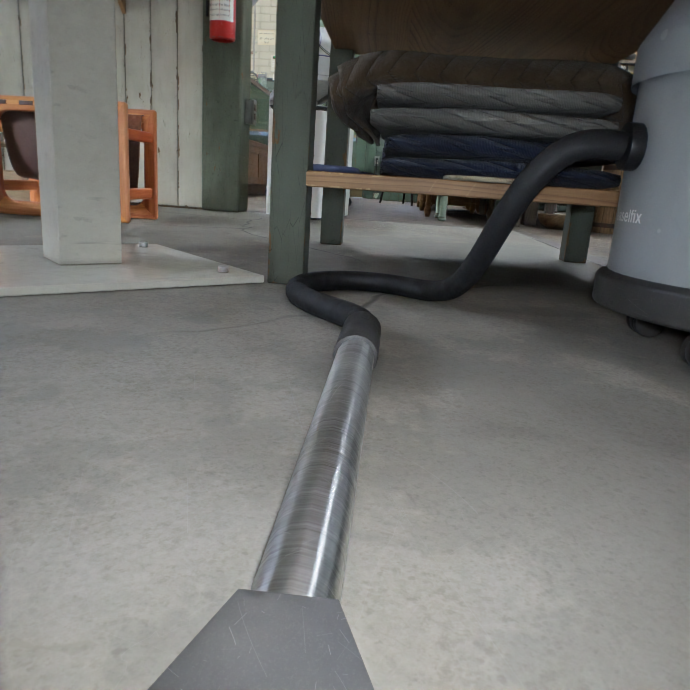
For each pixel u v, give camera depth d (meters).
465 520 0.336
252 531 0.312
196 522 0.317
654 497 0.377
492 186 0.971
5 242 1.325
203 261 1.153
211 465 0.379
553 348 0.728
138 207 2.167
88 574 0.271
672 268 0.644
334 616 0.202
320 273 0.982
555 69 1.205
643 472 0.411
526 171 0.720
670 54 0.629
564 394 0.561
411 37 1.433
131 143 2.090
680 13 0.631
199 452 0.396
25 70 2.847
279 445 0.414
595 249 2.187
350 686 0.182
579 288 1.223
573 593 0.280
